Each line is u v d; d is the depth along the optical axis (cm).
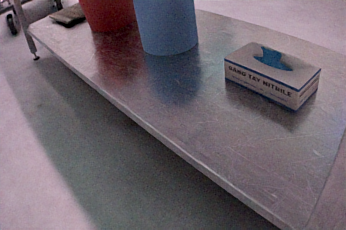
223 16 109.0
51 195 77.6
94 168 84.8
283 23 150.6
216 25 102.4
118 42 102.2
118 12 108.7
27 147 96.3
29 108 117.0
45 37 123.4
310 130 55.1
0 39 216.0
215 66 79.5
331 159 48.2
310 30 140.7
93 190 78.0
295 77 59.4
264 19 157.4
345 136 22.3
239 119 61.1
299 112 59.9
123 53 94.1
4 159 92.4
